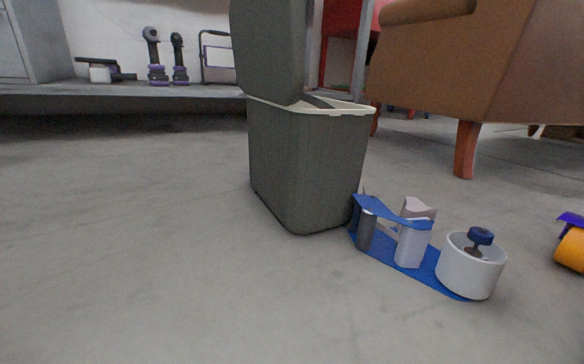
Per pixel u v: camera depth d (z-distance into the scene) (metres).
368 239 0.432
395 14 1.029
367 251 0.444
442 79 0.852
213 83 1.484
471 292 0.350
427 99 0.919
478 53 0.728
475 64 0.738
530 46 0.650
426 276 0.396
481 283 0.341
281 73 0.363
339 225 0.507
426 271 0.407
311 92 1.411
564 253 0.423
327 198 0.454
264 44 0.392
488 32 0.698
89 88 0.886
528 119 0.773
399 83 1.060
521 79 0.693
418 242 0.391
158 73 1.095
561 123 0.829
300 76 0.337
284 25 0.323
